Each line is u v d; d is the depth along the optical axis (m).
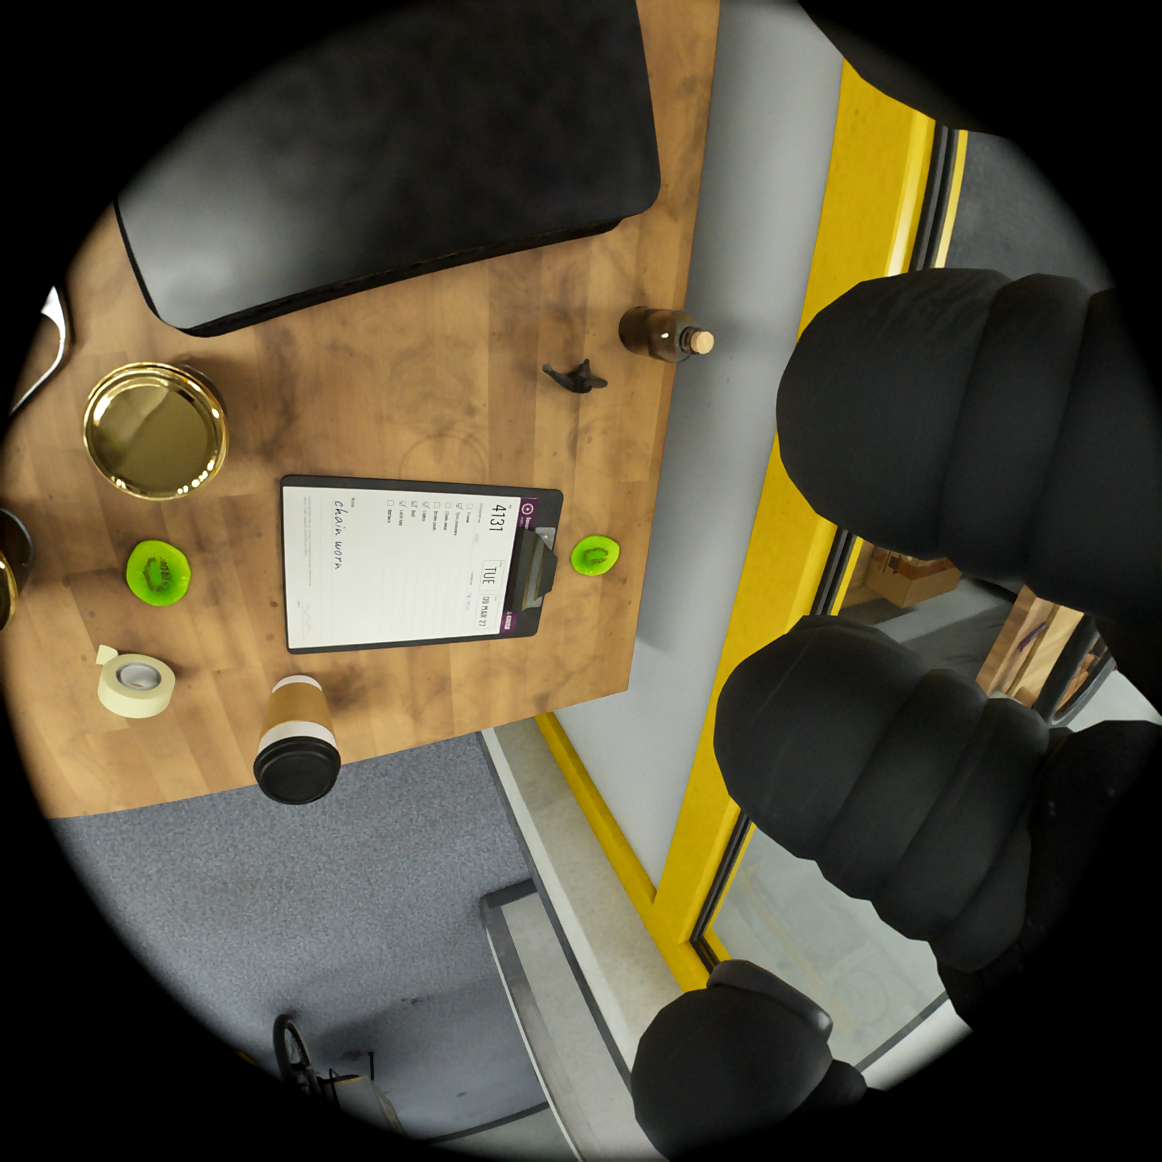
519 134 0.291
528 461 0.467
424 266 0.356
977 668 1.732
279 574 0.415
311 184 0.260
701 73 0.371
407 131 0.267
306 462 0.386
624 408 0.484
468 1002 2.594
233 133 0.229
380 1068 2.624
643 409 0.494
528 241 0.378
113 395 0.260
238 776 0.480
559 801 1.160
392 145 0.267
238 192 0.245
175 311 0.258
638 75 0.300
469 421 0.428
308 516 0.401
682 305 0.462
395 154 0.270
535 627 0.554
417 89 0.258
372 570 0.445
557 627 0.571
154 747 0.428
